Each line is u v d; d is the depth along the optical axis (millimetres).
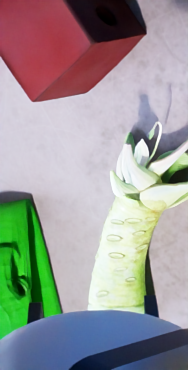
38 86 401
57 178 472
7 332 485
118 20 406
